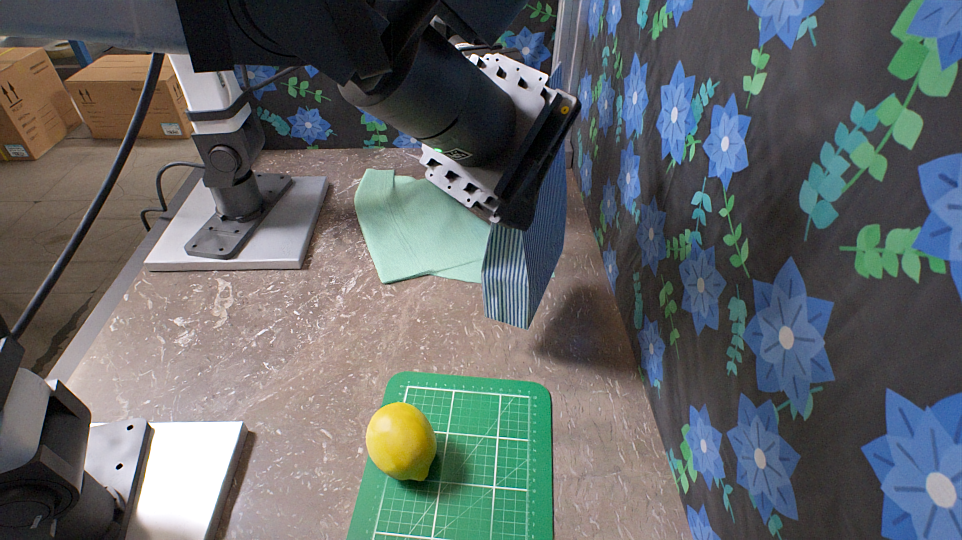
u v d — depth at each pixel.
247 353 0.574
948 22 0.194
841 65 0.253
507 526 0.434
